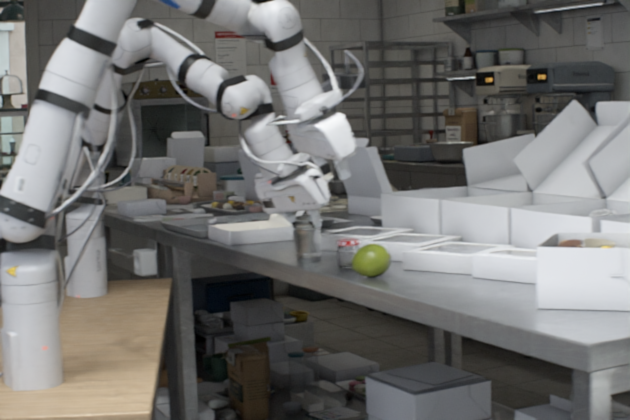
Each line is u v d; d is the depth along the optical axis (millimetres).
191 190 3810
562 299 1640
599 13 5334
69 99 1647
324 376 3871
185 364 2984
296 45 1868
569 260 1629
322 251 2413
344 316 6269
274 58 1883
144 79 6559
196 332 4250
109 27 1657
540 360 5004
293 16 1848
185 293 2972
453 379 2923
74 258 2549
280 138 2205
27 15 6206
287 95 1895
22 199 1648
